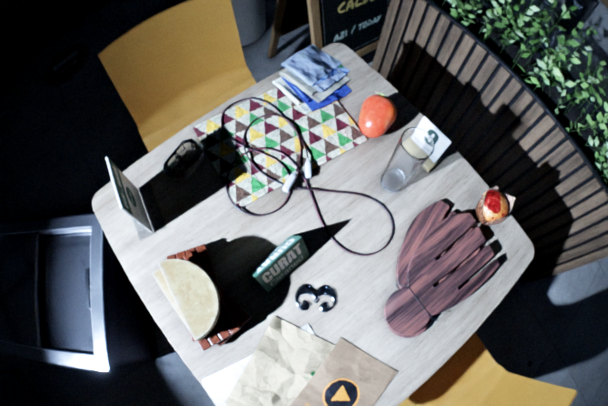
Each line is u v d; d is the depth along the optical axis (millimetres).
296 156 697
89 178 1469
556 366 1191
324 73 757
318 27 1238
